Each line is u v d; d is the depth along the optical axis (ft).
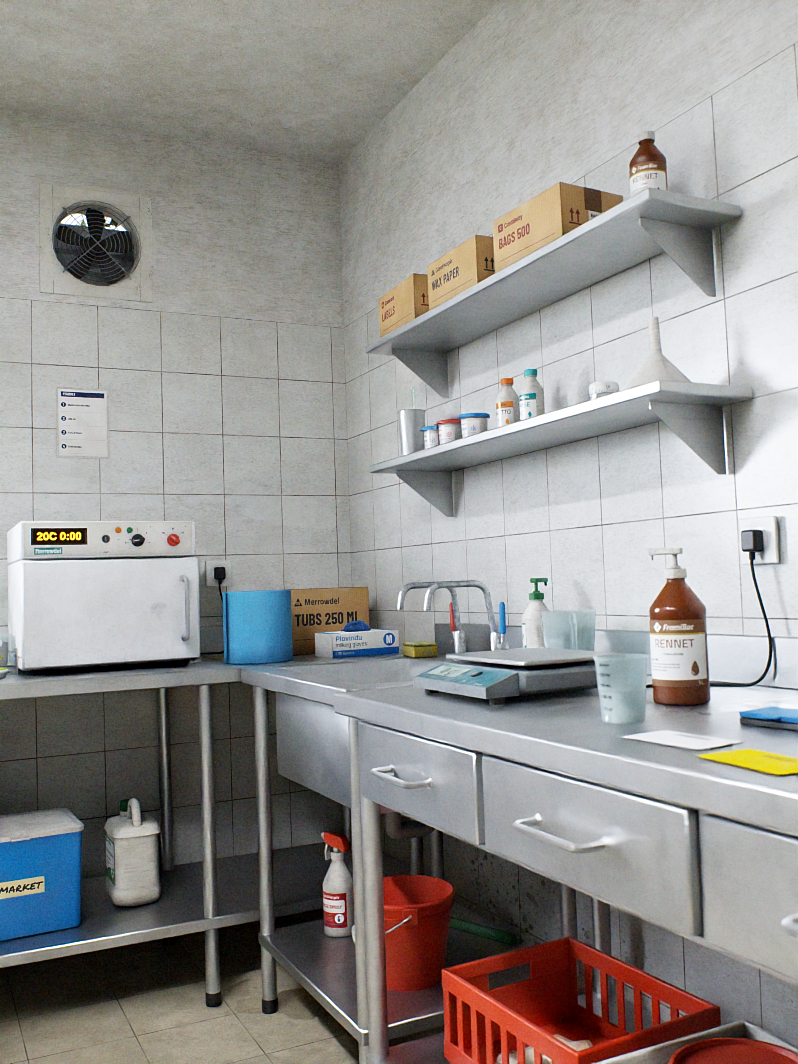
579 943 6.219
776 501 5.643
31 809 9.484
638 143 6.150
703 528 6.173
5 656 9.411
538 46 7.771
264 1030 7.778
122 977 8.946
